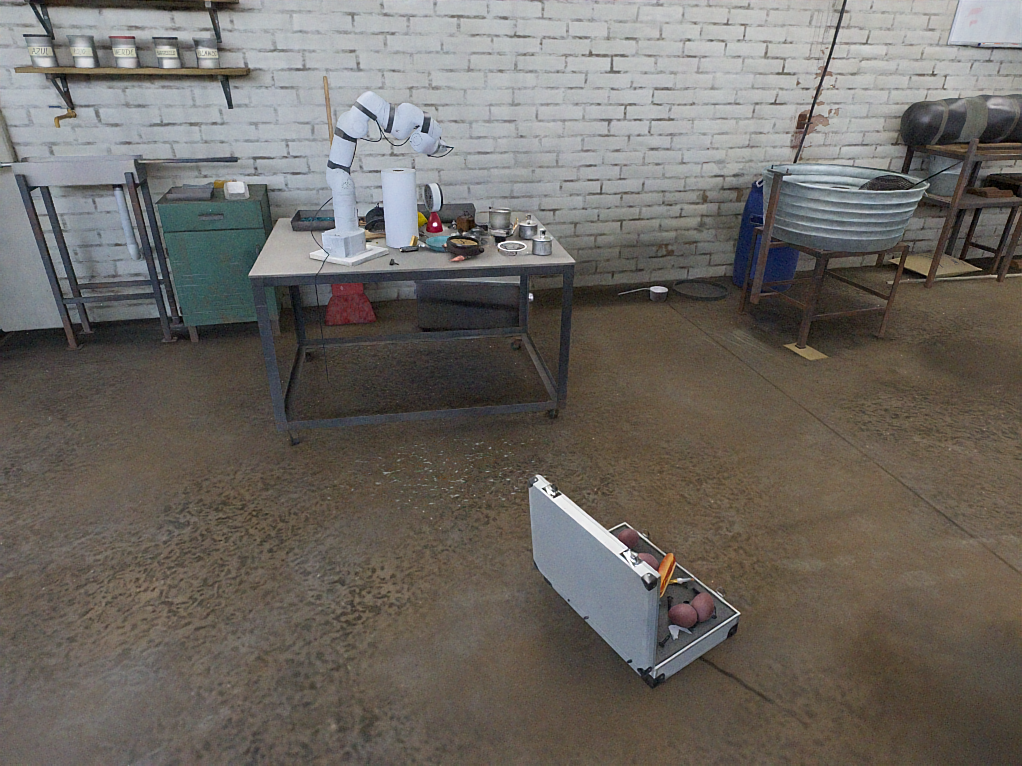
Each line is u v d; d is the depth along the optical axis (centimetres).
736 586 193.8
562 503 164.8
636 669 166.2
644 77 379.7
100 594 186.8
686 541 211.0
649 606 145.1
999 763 146.9
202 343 340.8
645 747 148.9
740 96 399.4
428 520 218.1
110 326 358.4
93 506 221.5
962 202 418.1
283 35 325.3
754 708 158.1
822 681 165.2
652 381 311.1
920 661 171.1
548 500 167.7
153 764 143.4
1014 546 211.6
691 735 151.6
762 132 414.2
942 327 378.2
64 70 293.2
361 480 237.2
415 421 274.7
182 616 180.2
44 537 207.5
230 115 335.1
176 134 332.8
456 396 294.6
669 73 382.7
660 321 379.0
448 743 148.9
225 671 164.8
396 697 159.1
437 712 155.7
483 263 238.5
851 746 149.9
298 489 231.8
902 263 343.2
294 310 313.0
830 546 210.1
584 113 380.5
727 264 451.6
